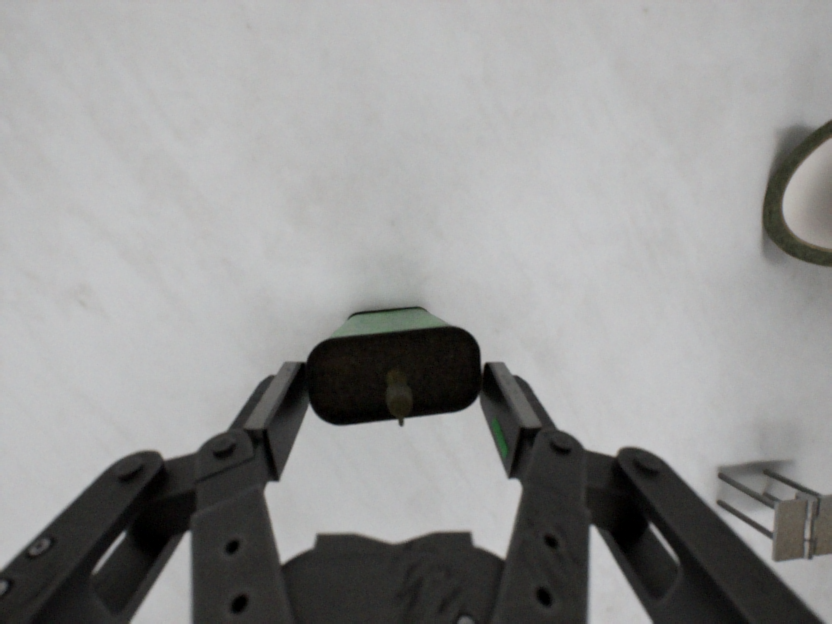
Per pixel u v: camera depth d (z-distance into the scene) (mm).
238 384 239
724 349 267
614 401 264
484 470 262
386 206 233
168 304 229
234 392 240
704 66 240
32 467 235
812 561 297
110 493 64
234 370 238
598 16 230
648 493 67
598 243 249
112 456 238
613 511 75
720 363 268
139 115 215
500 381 105
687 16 235
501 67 229
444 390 124
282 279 234
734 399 272
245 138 221
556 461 74
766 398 275
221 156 221
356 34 220
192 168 221
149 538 72
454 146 232
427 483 260
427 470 258
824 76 248
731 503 284
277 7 214
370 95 224
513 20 226
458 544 58
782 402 276
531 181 239
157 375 234
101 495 64
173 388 236
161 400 236
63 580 51
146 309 229
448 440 257
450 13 223
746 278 261
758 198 254
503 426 99
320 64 220
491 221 240
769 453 281
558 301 251
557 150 238
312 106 222
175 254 226
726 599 50
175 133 218
